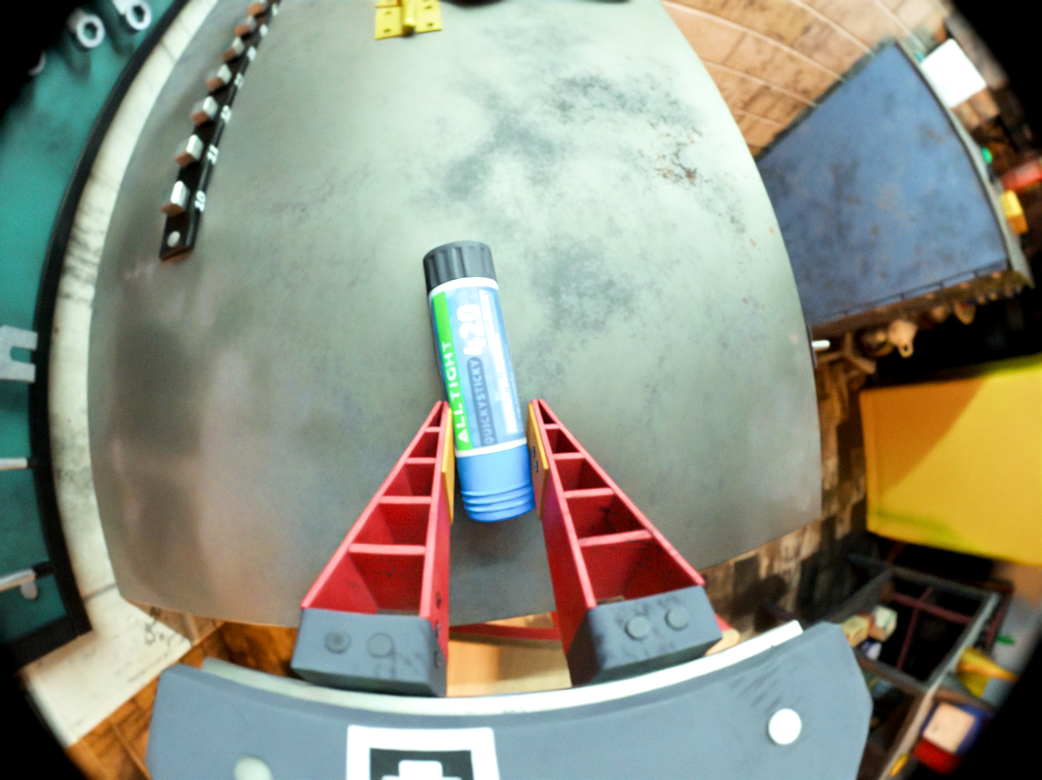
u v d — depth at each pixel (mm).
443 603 75
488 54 156
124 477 117
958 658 364
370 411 136
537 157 153
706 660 54
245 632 1005
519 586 137
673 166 161
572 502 86
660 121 164
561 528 80
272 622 122
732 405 153
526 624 1140
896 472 1158
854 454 1365
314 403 134
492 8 161
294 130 141
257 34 137
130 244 125
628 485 145
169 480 121
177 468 123
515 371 143
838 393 1372
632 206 156
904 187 458
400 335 140
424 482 98
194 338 128
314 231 139
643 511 145
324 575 60
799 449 157
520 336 145
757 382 156
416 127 148
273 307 134
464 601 134
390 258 142
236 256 134
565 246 150
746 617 1233
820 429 1341
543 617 1148
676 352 152
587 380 146
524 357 144
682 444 149
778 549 1272
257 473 128
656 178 159
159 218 129
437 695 51
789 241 914
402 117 147
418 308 141
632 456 146
